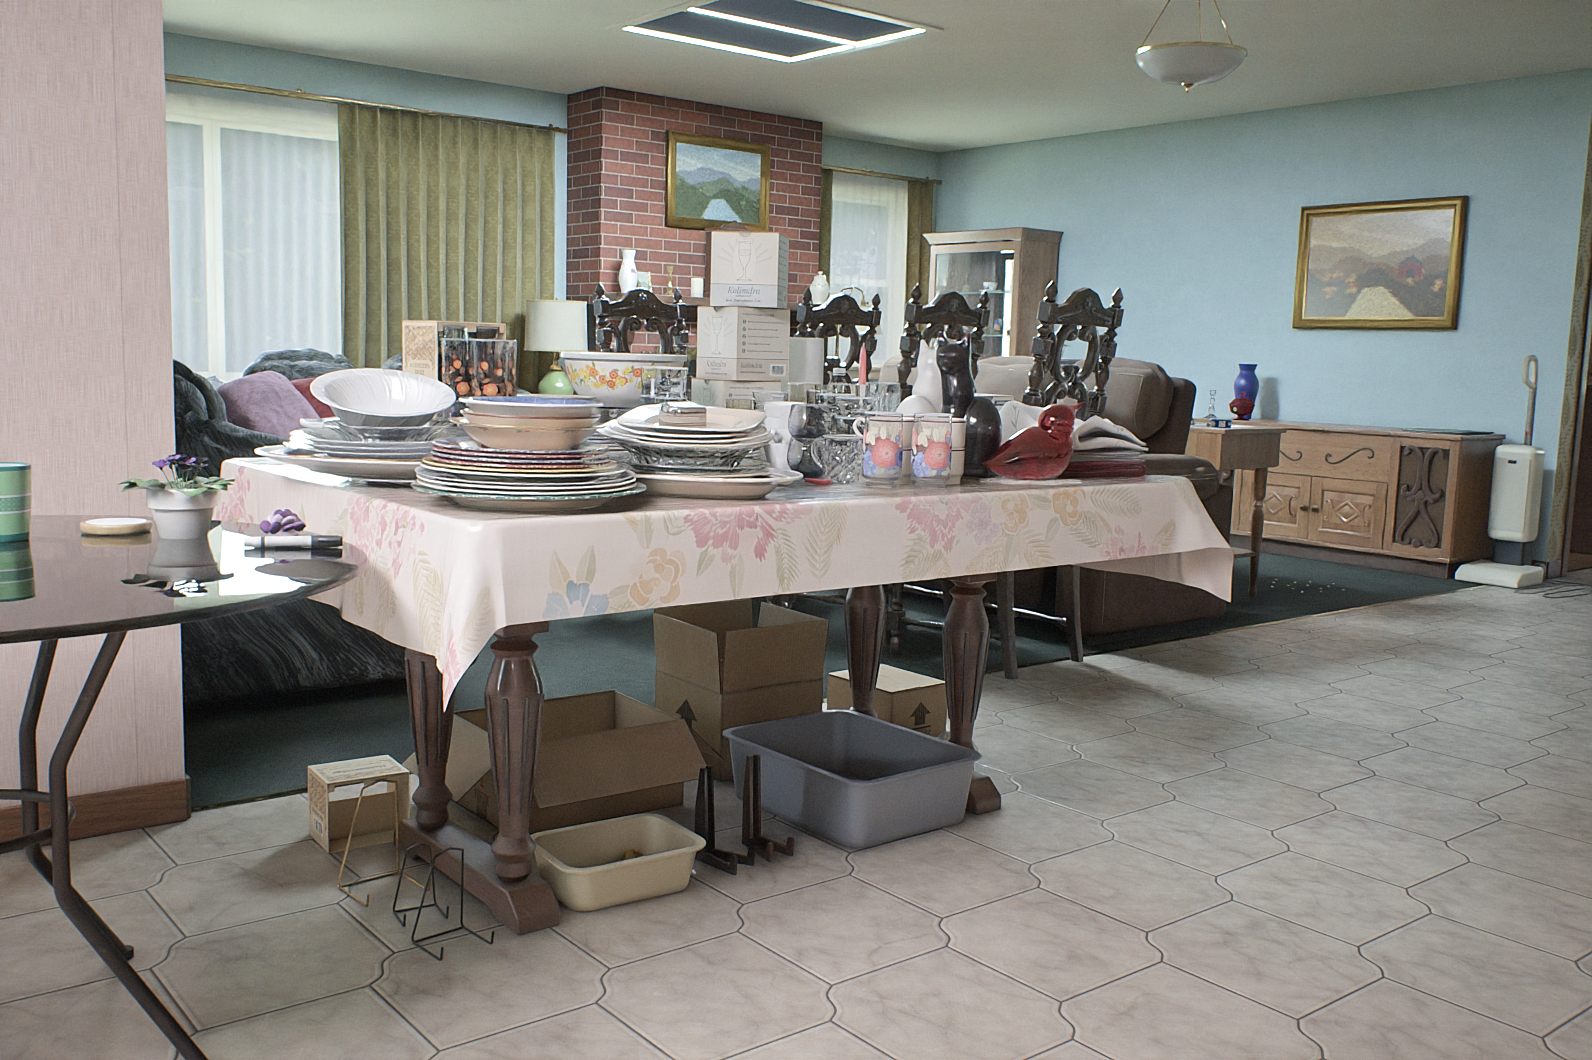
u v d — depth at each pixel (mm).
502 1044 2019
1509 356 6951
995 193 9551
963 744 3141
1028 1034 2096
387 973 2235
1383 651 5013
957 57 6767
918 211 9756
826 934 2434
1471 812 3213
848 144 9424
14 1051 1960
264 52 7007
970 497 2522
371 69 7353
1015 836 2961
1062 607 4975
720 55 6882
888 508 2396
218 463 3495
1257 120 7963
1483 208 7008
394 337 7519
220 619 3568
